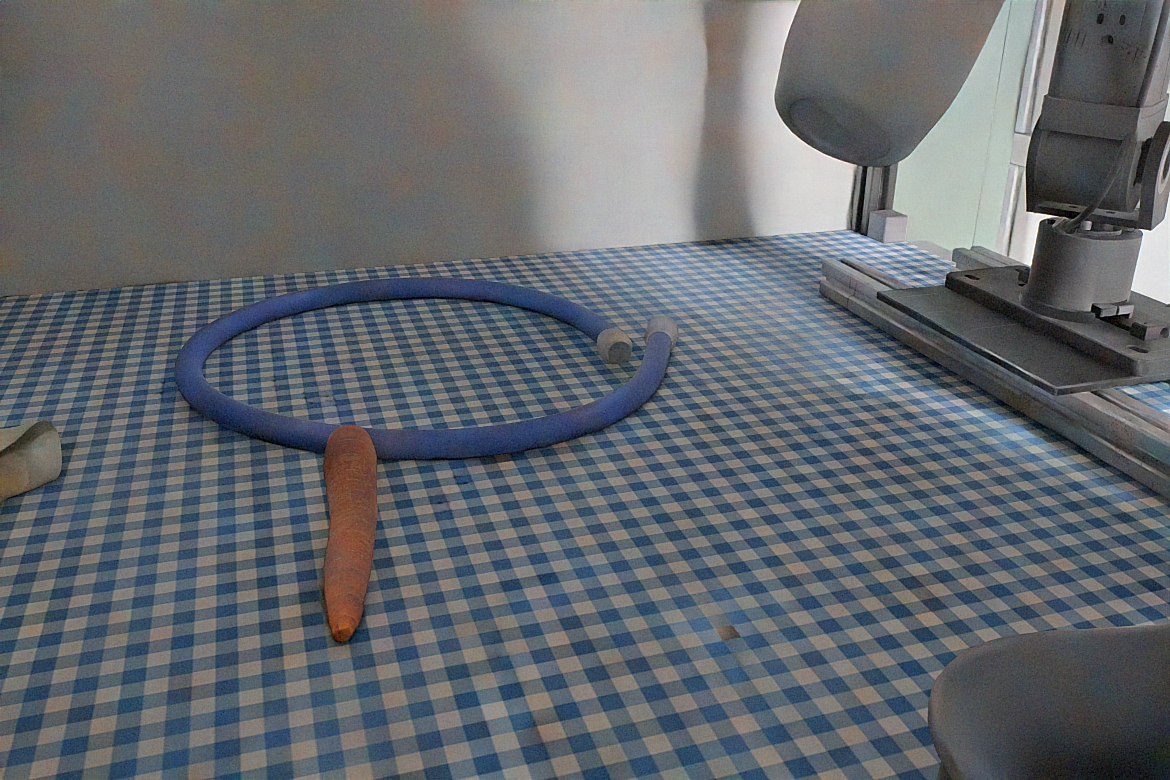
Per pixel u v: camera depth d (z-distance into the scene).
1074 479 0.568
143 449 0.590
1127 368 0.618
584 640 0.432
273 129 0.858
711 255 0.976
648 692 0.402
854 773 0.363
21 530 0.508
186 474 0.563
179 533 0.507
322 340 0.756
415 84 0.880
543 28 0.896
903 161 1.957
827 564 0.487
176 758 0.366
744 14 0.947
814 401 0.663
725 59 0.958
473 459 0.583
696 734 0.381
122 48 0.801
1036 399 0.639
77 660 0.416
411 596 0.460
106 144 0.823
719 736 0.380
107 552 0.490
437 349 0.742
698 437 0.613
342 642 0.429
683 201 1.000
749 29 0.955
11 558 0.484
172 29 0.806
